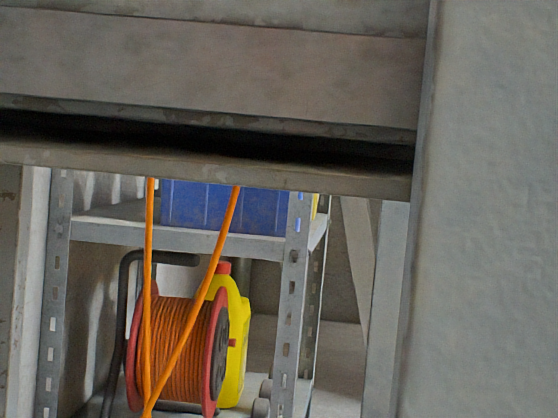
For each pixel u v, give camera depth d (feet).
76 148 0.949
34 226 4.999
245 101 0.935
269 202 5.243
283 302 5.098
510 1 0.726
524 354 0.743
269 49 0.929
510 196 0.736
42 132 1.630
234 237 5.108
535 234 0.736
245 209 5.257
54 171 5.169
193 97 0.939
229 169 0.904
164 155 0.981
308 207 5.050
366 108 0.924
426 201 0.743
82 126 2.493
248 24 0.949
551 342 0.740
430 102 0.739
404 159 2.419
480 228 0.740
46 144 0.989
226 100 0.936
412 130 0.923
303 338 7.357
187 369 5.477
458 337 0.747
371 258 8.240
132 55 0.942
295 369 5.117
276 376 5.130
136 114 0.966
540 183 0.733
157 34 0.938
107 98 0.948
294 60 0.927
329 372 9.323
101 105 0.969
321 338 10.886
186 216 5.288
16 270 4.180
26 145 0.923
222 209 5.268
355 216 8.228
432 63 0.740
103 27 0.943
